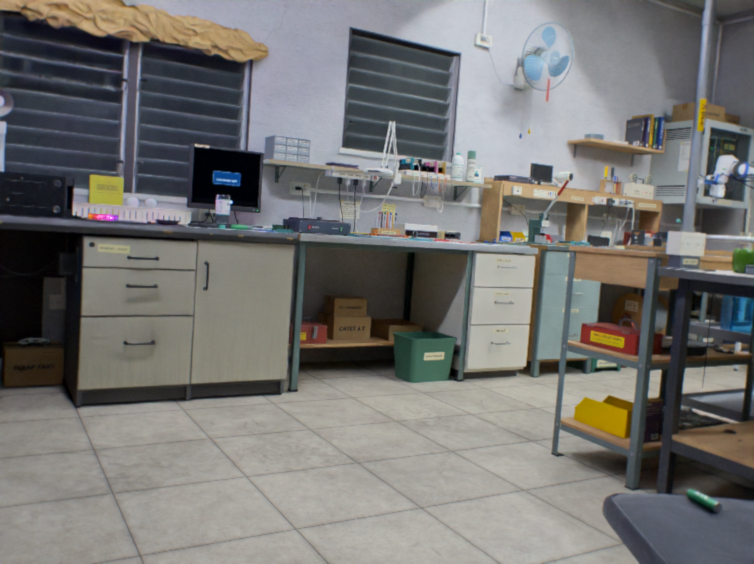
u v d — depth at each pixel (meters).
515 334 3.924
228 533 1.775
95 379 2.772
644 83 5.172
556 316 4.052
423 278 4.171
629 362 2.320
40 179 2.601
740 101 5.399
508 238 4.420
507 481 2.294
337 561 1.668
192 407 2.908
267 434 2.615
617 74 5.024
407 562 1.688
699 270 2.187
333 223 3.343
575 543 1.860
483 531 1.895
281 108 3.782
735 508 0.938
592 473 2.433
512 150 4.611
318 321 3.935
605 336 2.453
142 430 2.558
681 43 5.331
